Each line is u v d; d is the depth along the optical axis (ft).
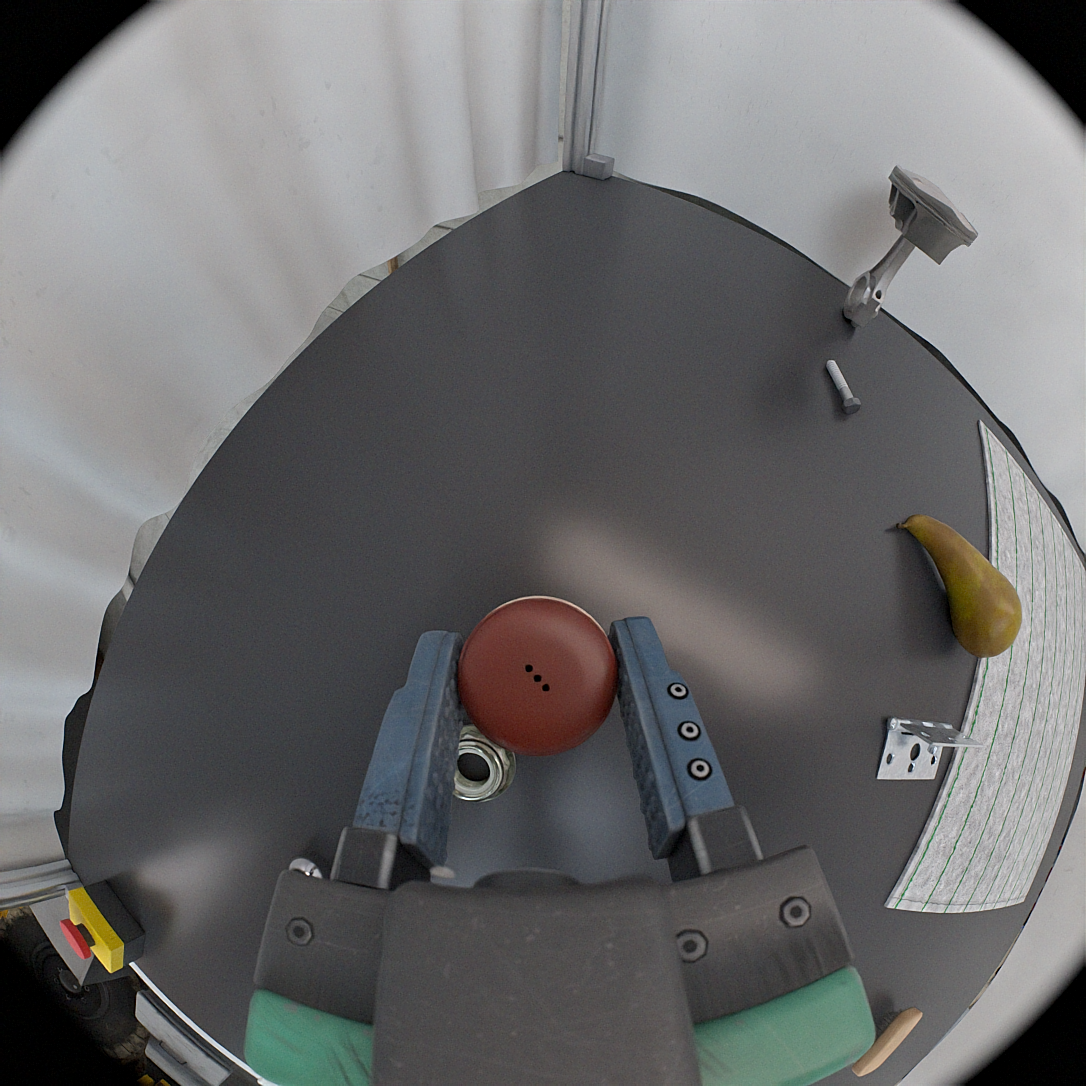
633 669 0.269
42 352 0.214
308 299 0.779
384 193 0.728
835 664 0.627
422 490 0.703
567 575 0.666
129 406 0.479
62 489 0.397
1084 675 0.560
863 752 0.572
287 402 0.763
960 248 0.571
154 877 0.394
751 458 0.748
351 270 0.877
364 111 0.477
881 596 0.669
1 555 0.240
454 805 0.547
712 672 0.623
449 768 0.244
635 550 0.682
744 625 0.647
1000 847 0.417
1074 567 0.710
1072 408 0.542
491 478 0.714
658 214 1.042
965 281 0.656
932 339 0.957
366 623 0.630
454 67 0.493
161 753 0.512
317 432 0.738
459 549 0.673
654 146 0.965
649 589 0.662
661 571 0.672
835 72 0.355
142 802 0.462
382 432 0.739
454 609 0.643
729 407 0.784
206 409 0.694
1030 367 0.631
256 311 0.638
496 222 0.987
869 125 0.452
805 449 0.763
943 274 0.701
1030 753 0.506
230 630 0.609
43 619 0.378
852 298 0.900
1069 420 0.578
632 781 0.567
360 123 0.501
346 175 0.611
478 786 0.524
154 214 0.274
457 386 0.775
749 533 0.699
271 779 0.532
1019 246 0.374
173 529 0.664
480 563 0.667
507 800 0.553
